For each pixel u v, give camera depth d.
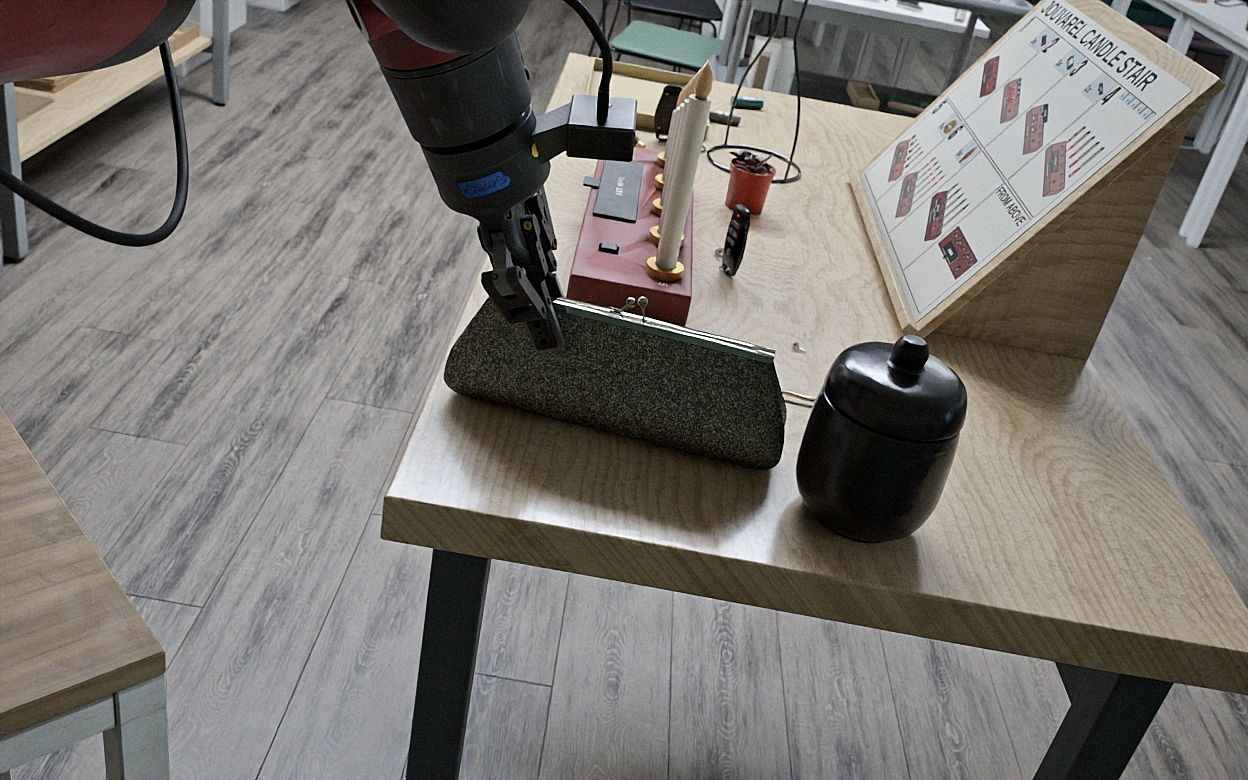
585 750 1.668
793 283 1.128
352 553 1.951
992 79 1.288
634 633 1.901
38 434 2.085
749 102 1.653
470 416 0.813
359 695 1.683
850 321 1.072
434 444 0.775
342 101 4.009
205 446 2.141
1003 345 1.085
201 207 3.048
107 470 2.031
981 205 1.108
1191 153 5.558
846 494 0.730
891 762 1.754
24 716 0.544
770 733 1.761
